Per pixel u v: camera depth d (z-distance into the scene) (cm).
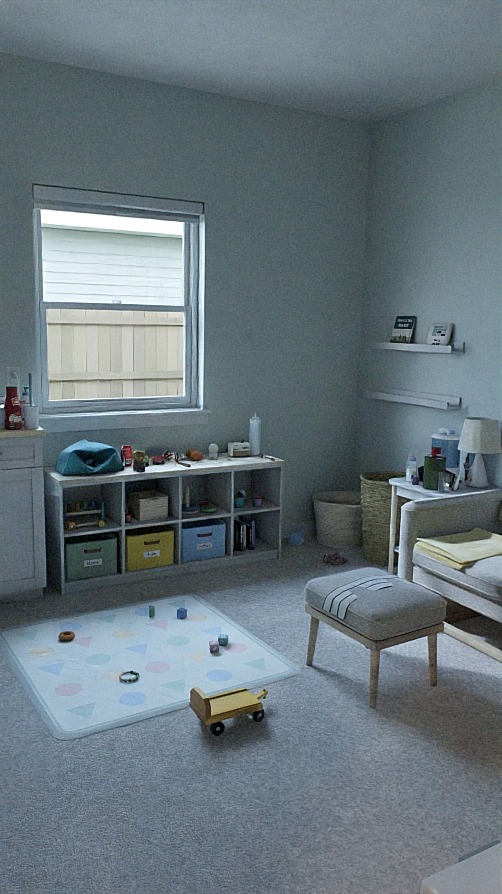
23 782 228.6
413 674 304.6
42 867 193.5
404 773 237.3
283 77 391.9
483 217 401.2
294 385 479.9
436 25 319.8
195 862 196.4
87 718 264.5
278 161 448.8
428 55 355.5
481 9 302.7
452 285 424.4
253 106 434.9
